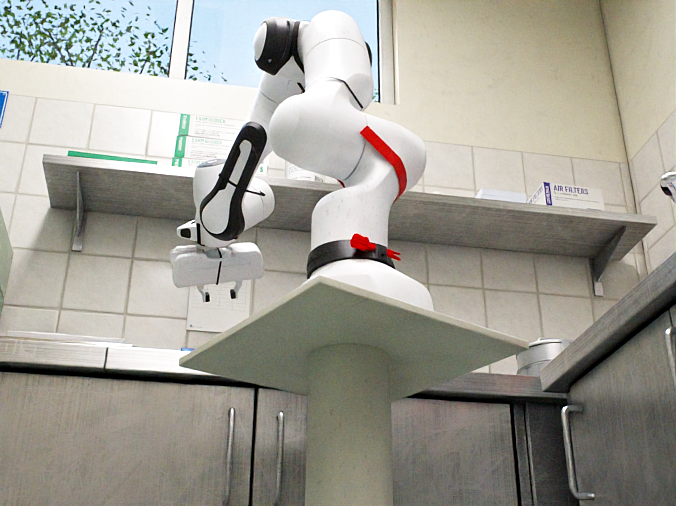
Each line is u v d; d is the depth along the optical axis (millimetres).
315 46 1470
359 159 1336
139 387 1481
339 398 1134
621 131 2758
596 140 2722
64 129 2396
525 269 2457
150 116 2467
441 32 2813
